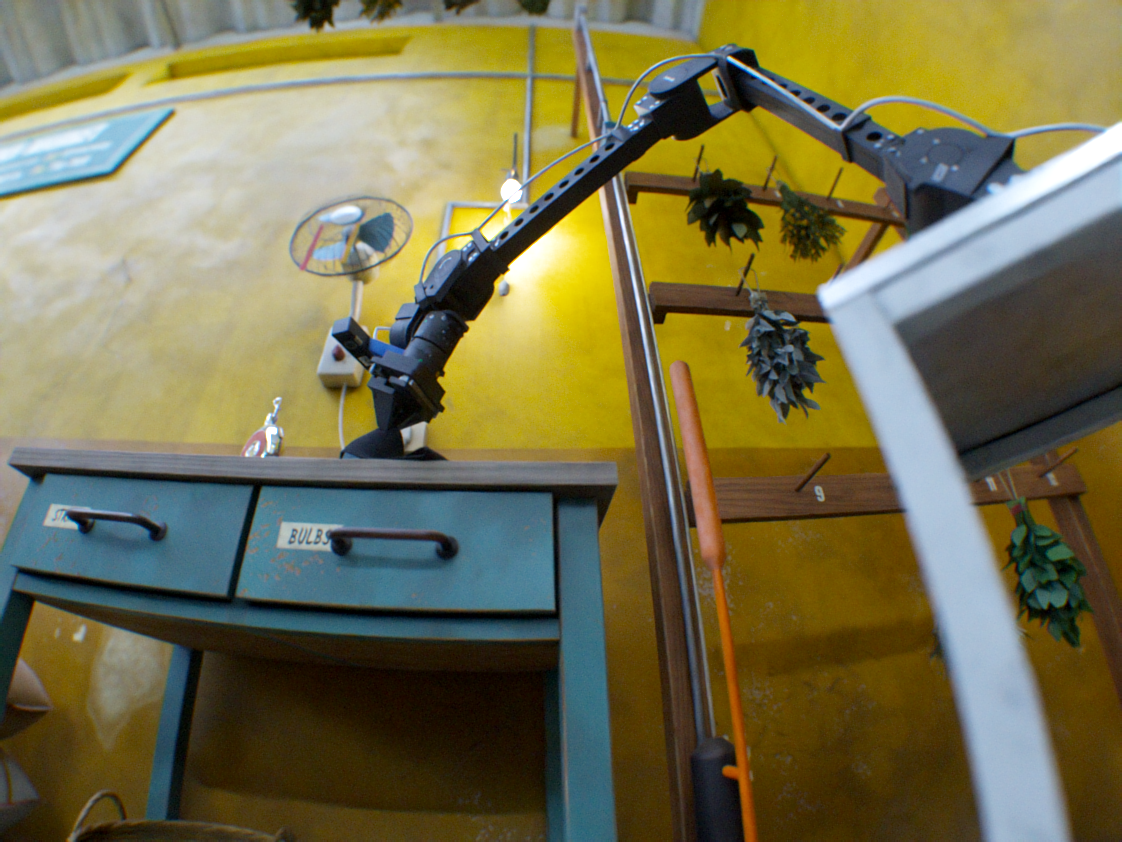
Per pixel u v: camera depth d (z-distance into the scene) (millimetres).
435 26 2809
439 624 452
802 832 721
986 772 119
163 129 1965
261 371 1194
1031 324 238
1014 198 175
